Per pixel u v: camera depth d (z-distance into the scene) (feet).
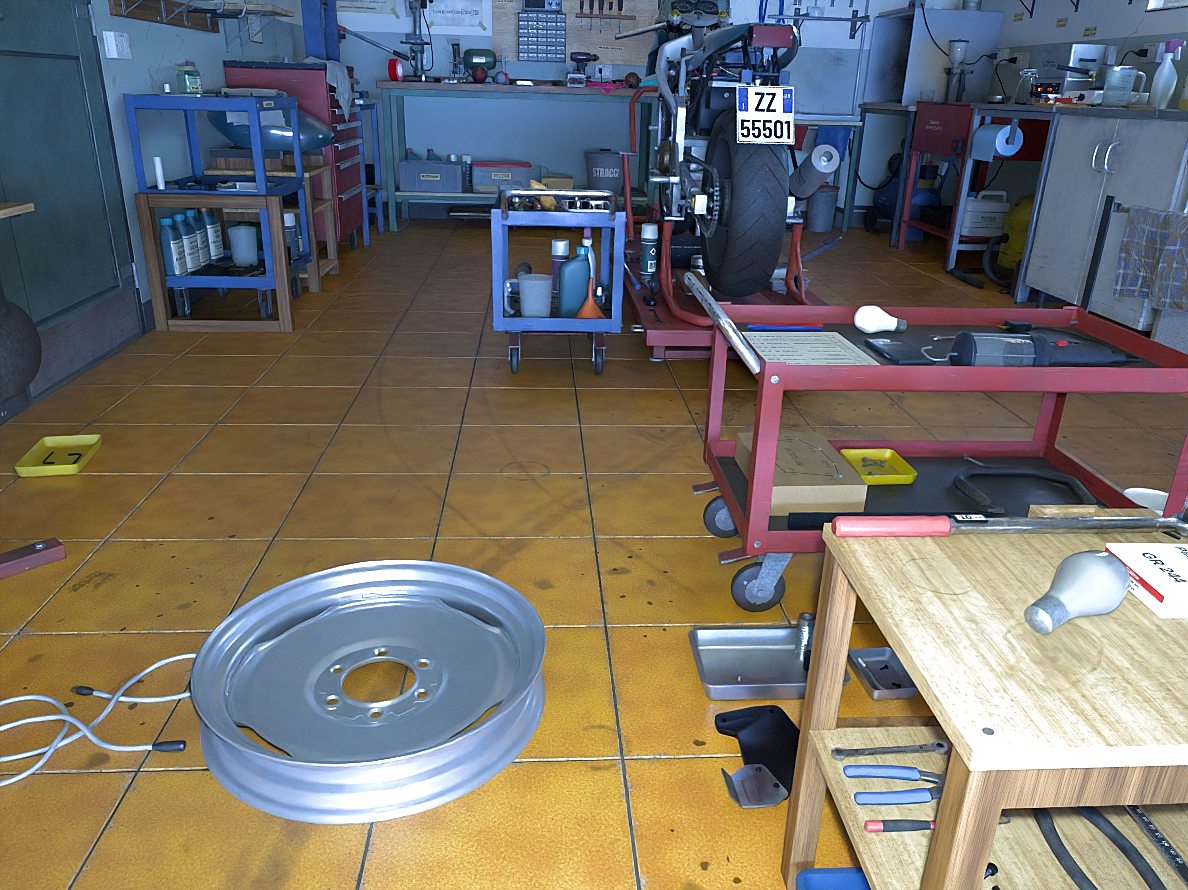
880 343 5.337
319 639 4.722
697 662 4.637
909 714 4.497
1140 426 8.652
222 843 3.612
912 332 5.731
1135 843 2.741
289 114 12.461
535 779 3.998
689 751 4.198
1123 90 12.724
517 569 5.733
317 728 4.083
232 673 4.360
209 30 12.597
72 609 5.156
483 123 19.920
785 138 8.766
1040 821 2.773
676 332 8.996
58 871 3.462
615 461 7.448
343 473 7.062
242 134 12.348
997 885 2.555
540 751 4.168
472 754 3.986
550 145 20.195
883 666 4.866
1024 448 6.366
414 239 17.757
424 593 5.094
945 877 2.127
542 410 8.572
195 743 4.150
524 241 17.927
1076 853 2.697
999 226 16.210
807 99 20.198
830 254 17.549
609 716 4.415
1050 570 2.729
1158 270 5.166
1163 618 2.491
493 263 9.053
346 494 6.700
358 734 4.057
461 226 19.577
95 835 3.631
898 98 20.187
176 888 3.406
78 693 4.429
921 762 3.048
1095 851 2.707
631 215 13.444
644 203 18.759
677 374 9.794
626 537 6.205
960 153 15.615
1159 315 10.637
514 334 9.496
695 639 4.923
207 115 12.439
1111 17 14.360
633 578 5.671
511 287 10.966
